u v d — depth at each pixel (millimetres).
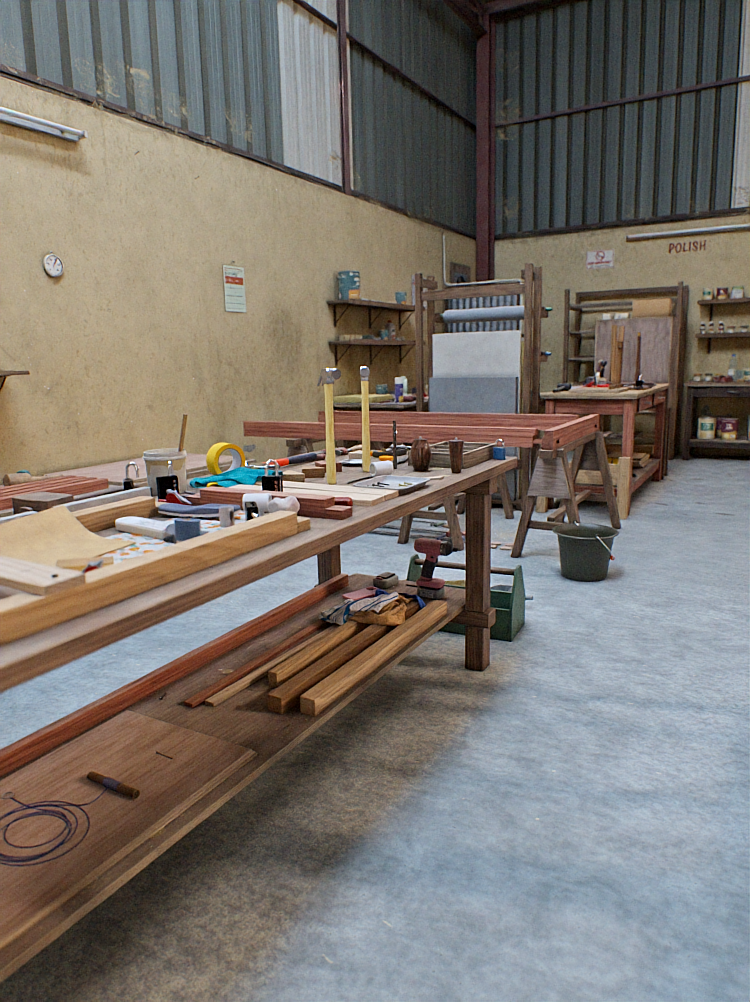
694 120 7157
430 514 4127
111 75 3846
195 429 4501
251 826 1686
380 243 6334
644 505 5136
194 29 4338
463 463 2231
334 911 1415
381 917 1396
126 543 1391
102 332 3823
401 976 1258
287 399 5320
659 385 5702
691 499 5300
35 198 3414
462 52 7760
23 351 3429
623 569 3625
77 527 1445
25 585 971
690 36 7026
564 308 7534
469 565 2437
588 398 4791
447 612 2410
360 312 6130
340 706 1791
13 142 3291
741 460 7129
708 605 3073
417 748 2009
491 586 3296
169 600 1073
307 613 2437
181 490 1938
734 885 1448
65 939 1356
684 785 1795
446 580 3527
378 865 1543
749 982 1218
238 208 4680
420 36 6906
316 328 5574
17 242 3354
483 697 2301
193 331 4416
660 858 1536
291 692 1766
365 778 1871
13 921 1081
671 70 7169
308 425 4434
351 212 5879
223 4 4550
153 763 1515
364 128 6158
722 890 1435
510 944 1321
